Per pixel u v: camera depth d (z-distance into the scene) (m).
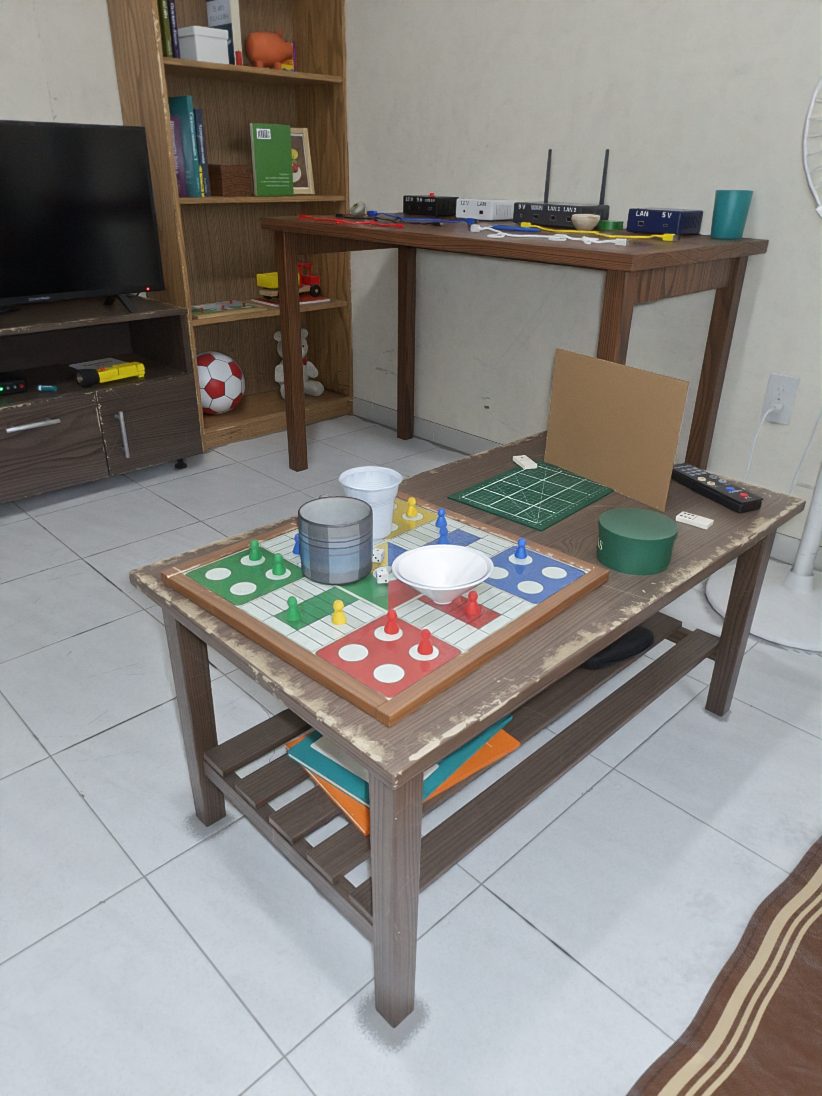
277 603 0.882
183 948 0.961
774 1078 0.829
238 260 2.750
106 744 1.293
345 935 0.981
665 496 1.157
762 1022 0.880
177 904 1.018
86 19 2.183
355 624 0.845
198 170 2.319
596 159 1.988
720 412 1.953
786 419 1.835
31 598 1.718
